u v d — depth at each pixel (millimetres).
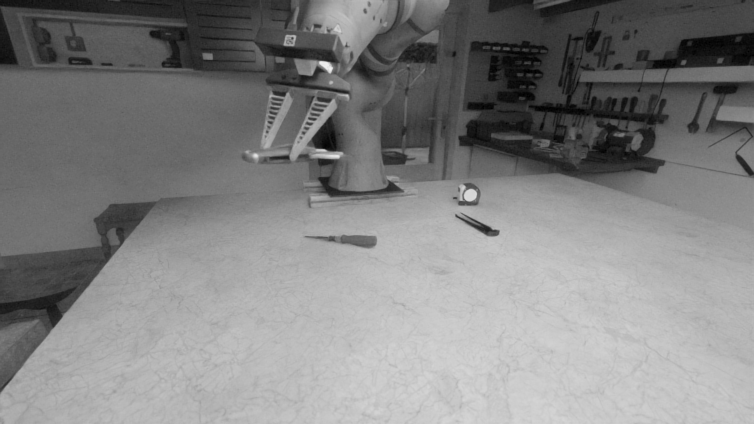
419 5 863
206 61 2237
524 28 3228
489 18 3090
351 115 1224
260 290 749
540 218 1203
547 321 670
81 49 2251
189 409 474
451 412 478
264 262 867
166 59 2351
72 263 2708
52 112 2364
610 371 554
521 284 794
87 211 2640
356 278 804
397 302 718
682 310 713
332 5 540
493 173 3201
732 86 2012
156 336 608
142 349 577
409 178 3487
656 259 927
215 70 2271
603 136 2499
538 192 1506
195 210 1206
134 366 543
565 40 3062
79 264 2695
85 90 2378
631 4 2519
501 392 511
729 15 2021
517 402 495
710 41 1949
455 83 3207
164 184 2741
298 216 1173
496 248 970
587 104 2904
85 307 681
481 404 491
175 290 742
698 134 2218
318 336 616
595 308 713
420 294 748
